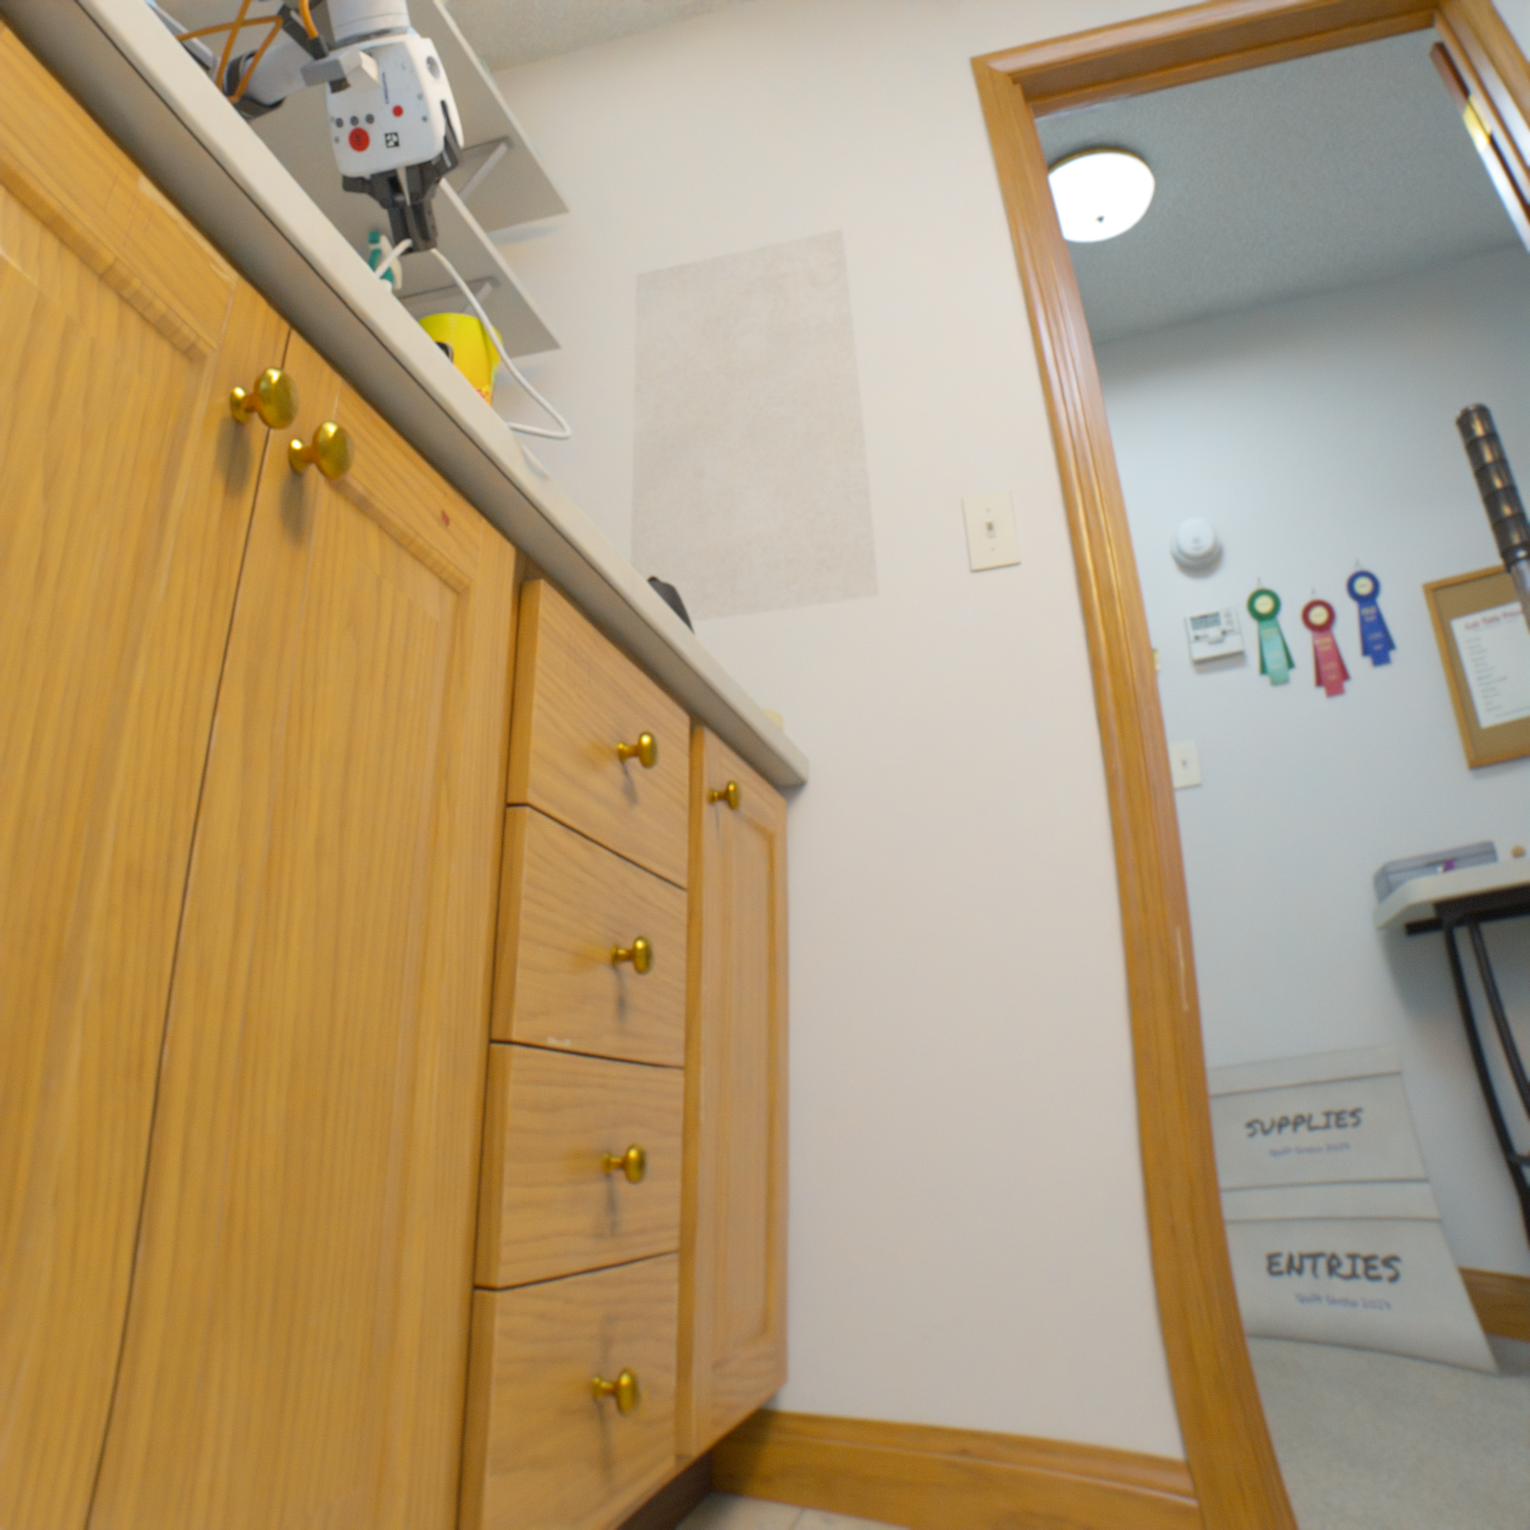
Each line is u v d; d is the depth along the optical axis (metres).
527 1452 0.624
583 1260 0.760
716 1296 0.970
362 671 0.723
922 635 1.626
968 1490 0.973
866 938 1.406
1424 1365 1.559
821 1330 1.118
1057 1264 1.074
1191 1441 0.934
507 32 2.648
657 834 1.095
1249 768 2.566
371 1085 0.613
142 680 0.548
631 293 2.205
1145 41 2.067
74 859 0.485
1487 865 1.855
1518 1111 1.899
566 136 2.522
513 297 2.013
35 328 0.540
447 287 1.998
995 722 1.512
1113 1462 0.951
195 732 0.571
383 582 0.770
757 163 2.272
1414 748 2.407
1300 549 2.822
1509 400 2.766
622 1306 0.792
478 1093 0.742
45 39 0.600
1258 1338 1.660
